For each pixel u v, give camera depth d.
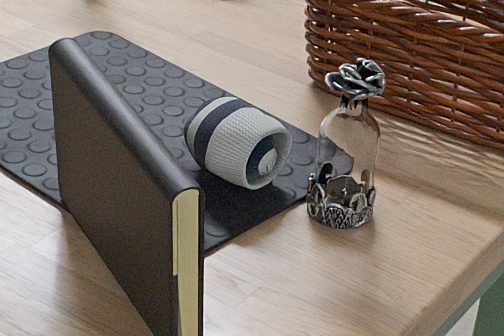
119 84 1.171
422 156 1.109
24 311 0.876
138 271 0.856
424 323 0.921
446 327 1.154
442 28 1.089
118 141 0.824
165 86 1.175
